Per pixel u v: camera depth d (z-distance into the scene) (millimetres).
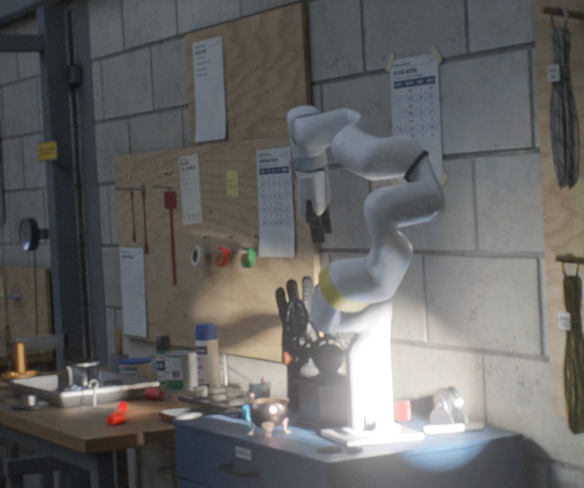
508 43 3293
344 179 3951
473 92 3420
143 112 5103
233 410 3765
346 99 3916
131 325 5248
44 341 5533
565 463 3217
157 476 5193
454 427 3348
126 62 5204
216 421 3705
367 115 3830
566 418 3040
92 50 5477
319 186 3499
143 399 4414
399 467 3152
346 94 3914
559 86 2999
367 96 3824
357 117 3357
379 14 3749
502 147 3337
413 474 3168
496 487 3264
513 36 3276
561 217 3134
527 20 3229
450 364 3571
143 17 5049
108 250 5465
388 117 3743
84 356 5754
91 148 5553
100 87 5433
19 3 5921
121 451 5308
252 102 4340
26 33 6109
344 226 3966
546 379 3250
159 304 5030
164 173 4924
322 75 4018
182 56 4795
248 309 4447
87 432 3838
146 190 5066
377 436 3284
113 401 4386
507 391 3377
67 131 5627
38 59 6000
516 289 3324
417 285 3675
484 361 3448
